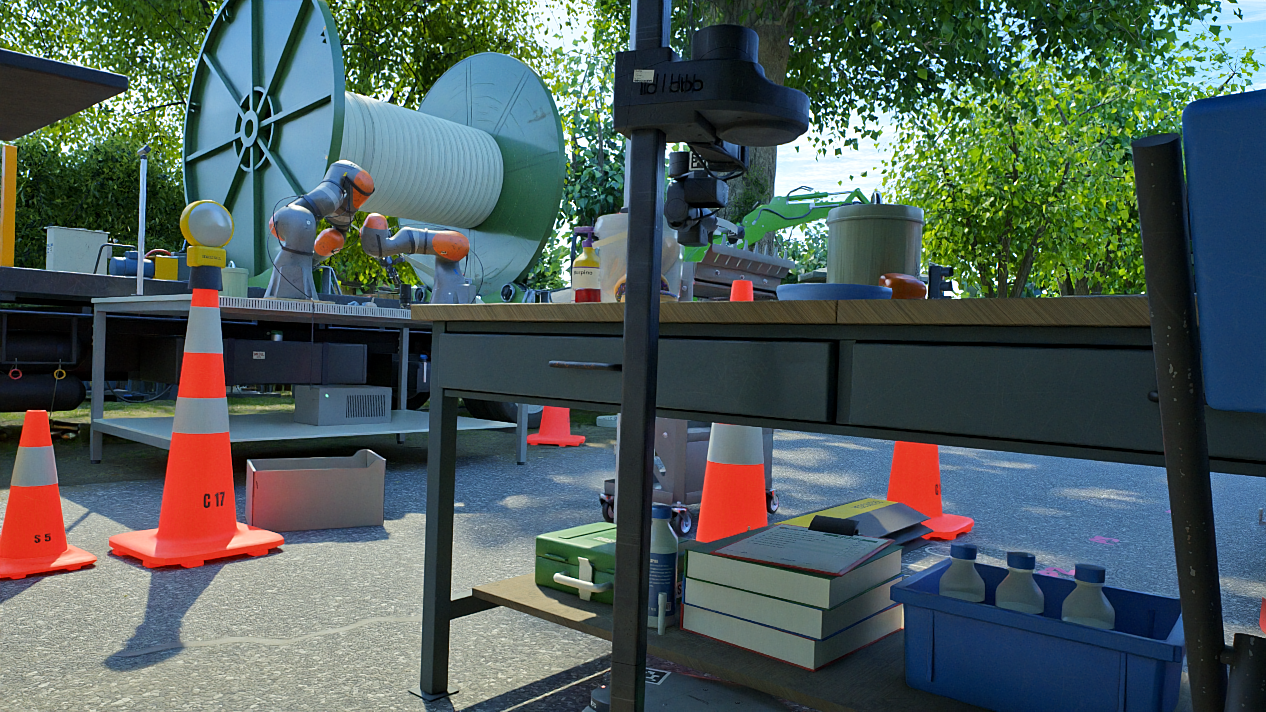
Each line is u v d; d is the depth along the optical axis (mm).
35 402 4730
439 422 1636
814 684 1265
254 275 6304
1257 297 421
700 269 3163
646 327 1075
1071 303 902
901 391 1035
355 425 4553
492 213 7770
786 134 1092
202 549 2538
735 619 1421
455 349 1585
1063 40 14849
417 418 5126
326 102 5789
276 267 3793
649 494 1095
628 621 1083
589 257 1908
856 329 1095
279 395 9819
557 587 1702
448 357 1598
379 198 6945
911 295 1411
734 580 1406
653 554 1492
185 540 2590
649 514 1098
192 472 2615
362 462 3425
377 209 7102
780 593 1354
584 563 1644
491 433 6673
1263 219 404
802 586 1331
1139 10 14998
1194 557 506
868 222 1523
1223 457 830
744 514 2362
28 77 2051
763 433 3596
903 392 1033
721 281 3284
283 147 6155
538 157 7391
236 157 6531
